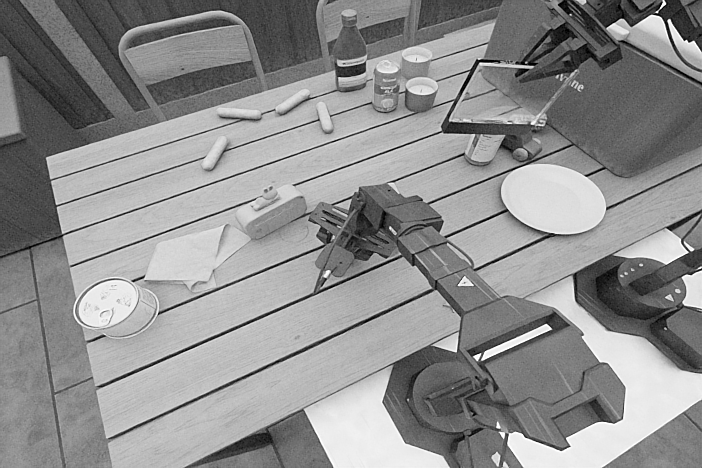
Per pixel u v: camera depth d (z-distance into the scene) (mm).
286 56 1957
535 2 776
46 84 1571
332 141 893
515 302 345
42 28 1409
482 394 468
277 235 749
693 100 621
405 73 998
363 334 636
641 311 721
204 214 781
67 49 1498
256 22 1743
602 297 771
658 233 875
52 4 1361
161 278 683
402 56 968
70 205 803
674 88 635
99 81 1651
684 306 689
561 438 276
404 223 439
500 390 293
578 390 294
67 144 1528
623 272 735
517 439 655
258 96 986
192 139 904
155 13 1534
